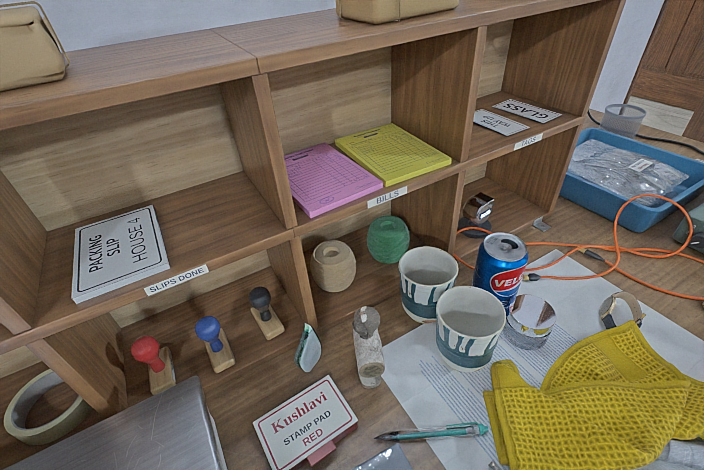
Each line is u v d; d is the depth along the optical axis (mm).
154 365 468
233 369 490
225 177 511
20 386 491
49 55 264
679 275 583
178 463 331
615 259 619
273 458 398
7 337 316
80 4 455
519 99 664
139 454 339
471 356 430
